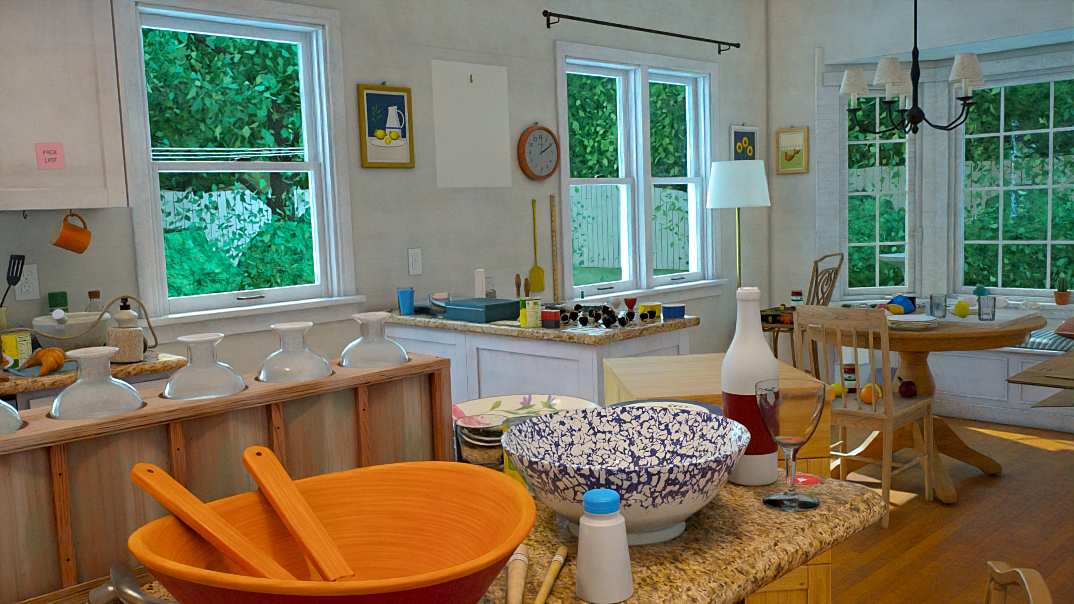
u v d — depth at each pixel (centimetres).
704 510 123.0
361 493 101.1
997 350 520.4
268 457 101.2
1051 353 500.5
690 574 102.1
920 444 414.0
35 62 274.7
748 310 131.8
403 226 409.9
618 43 504.7
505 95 448.6
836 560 336.7
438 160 421.9
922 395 397.0
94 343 285.6
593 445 129.8
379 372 126.1
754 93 600.1
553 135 467.1
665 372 258.4
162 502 89.0
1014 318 388.0
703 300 571.4
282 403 118.0
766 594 236.7
